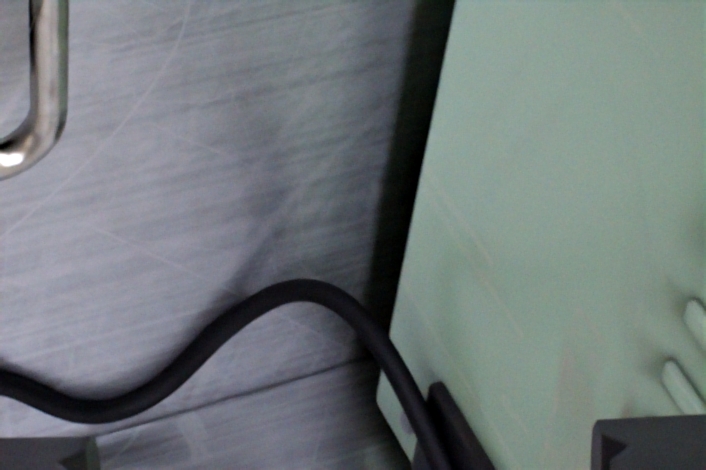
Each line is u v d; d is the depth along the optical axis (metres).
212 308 0.499
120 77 0.424
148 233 0.466
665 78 0.348
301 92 0.453
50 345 0.481
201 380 0.519
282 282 0.492
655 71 0.350
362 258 0.511
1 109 0.415
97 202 0.450
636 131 0.362
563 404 0.417
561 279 0.404
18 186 0.435
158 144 0.445
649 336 0.376
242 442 0.519
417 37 0.457
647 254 0.369
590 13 0.367
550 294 0.410
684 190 0.351
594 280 0.391
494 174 0.421
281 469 0.514
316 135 0.467
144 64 0.424
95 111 0.428
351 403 0.532
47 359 0.484
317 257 0.502
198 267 0.484
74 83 0.419
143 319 0.489
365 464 0.519
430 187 0.454
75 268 0.464
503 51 0.403
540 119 0.395
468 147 0.430
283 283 0.491
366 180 0.488
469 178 0.433
